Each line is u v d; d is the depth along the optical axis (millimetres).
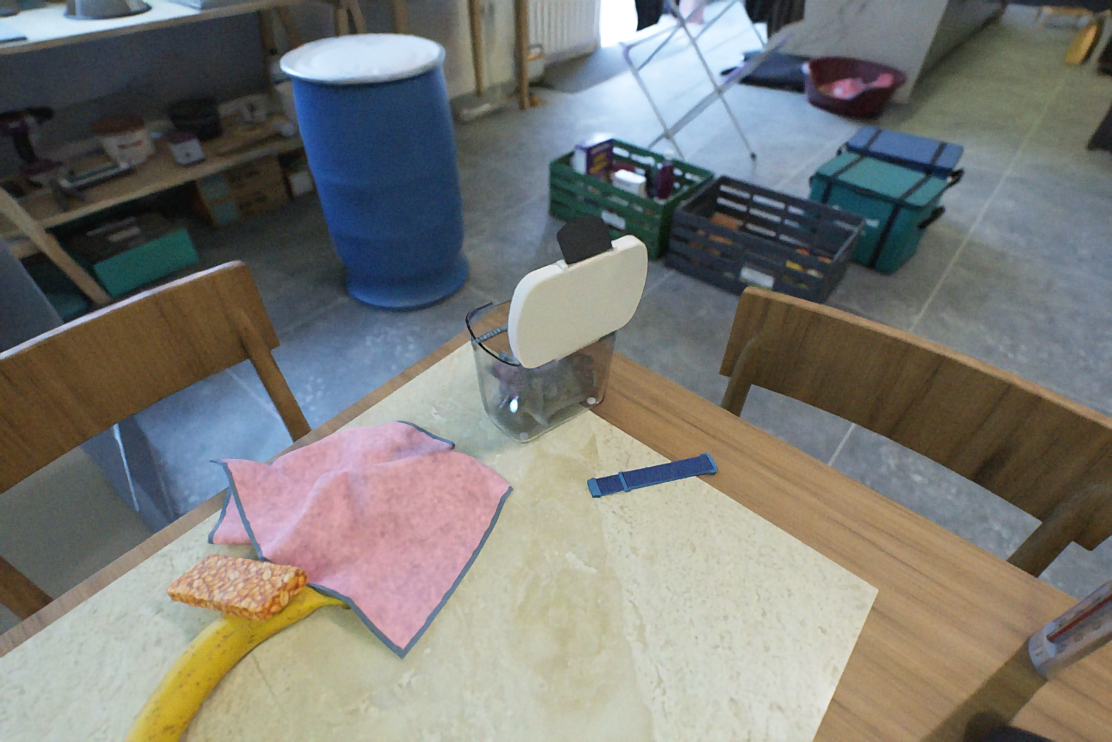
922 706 414
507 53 3807
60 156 2280
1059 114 3427
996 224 2445
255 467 545
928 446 683
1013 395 589
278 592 415
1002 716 410
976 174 2809
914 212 1987
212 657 408
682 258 2129
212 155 2221
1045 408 574
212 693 419
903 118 3370
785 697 418
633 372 672
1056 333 1906
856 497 545
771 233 2383
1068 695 420
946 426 655
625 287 500
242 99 2696
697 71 4039
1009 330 1917
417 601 467
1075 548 1327
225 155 2221
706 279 2103
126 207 2236
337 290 2075
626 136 3154
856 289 2089
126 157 2146
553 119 3342
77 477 983
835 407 735
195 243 2311
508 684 424
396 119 1577
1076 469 577
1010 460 623
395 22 2582
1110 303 2030
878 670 432
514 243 2319
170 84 2453
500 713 410
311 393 1690
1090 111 3466
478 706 413
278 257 2236
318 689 421
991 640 448
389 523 506
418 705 413
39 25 1691
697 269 2105
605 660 436
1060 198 2624
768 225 2234
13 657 436
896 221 2040
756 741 397
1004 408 601
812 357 712
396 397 640
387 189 1682
